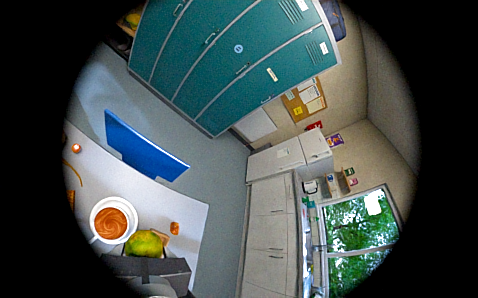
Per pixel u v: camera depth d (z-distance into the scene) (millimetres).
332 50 524
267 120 1722
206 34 579
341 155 1411
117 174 221
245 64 776
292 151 1509
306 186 1326
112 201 176
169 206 325
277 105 1541
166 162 373
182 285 83
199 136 1468
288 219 1034
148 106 966
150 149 320
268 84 896
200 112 1221
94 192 146
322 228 1092
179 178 1033
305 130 1816
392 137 762
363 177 993
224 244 1055
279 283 598
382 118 865
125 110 733
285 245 858
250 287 692
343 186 1164
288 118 1688
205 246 884
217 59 753
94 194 144
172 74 849
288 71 768
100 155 188
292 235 887
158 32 506
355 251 617
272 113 1664
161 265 88
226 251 1020
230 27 537
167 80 896
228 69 823
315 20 392
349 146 1362
